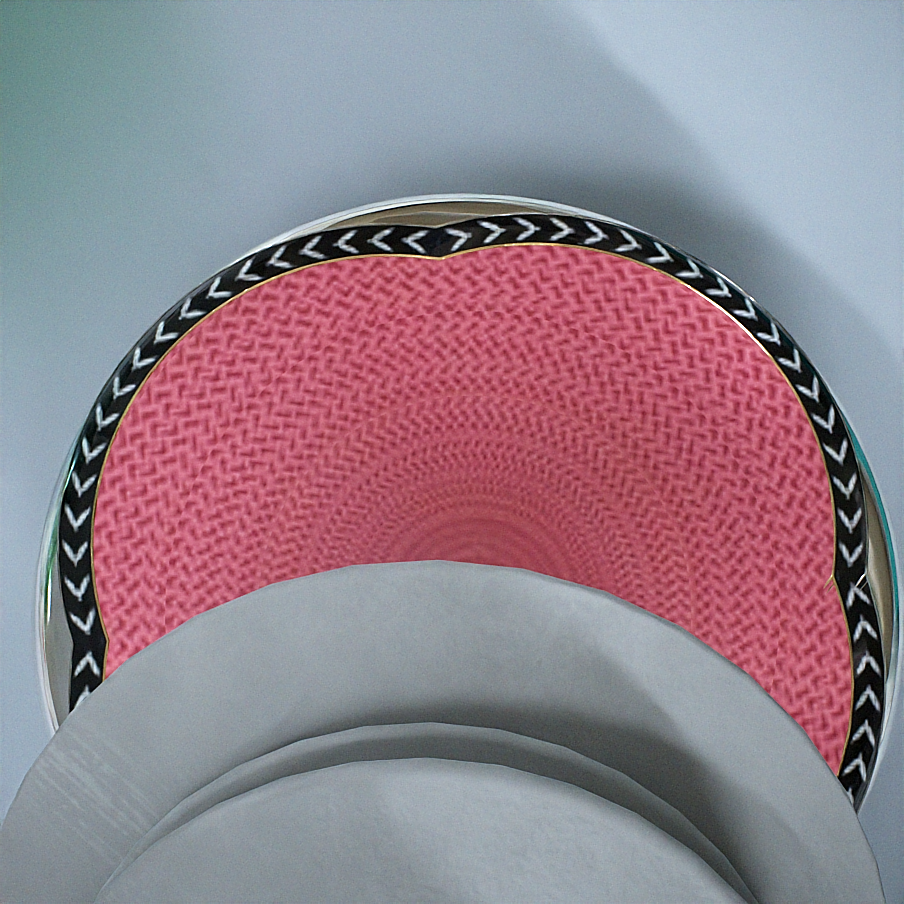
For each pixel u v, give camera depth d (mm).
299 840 106
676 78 211
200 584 171
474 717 116
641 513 173
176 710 118
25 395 203
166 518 173
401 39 210
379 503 172
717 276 179
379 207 179
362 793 106
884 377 207
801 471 176
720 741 118
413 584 117
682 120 210
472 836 106
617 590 172
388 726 112
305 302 176
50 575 172
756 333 178
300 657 117
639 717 117
